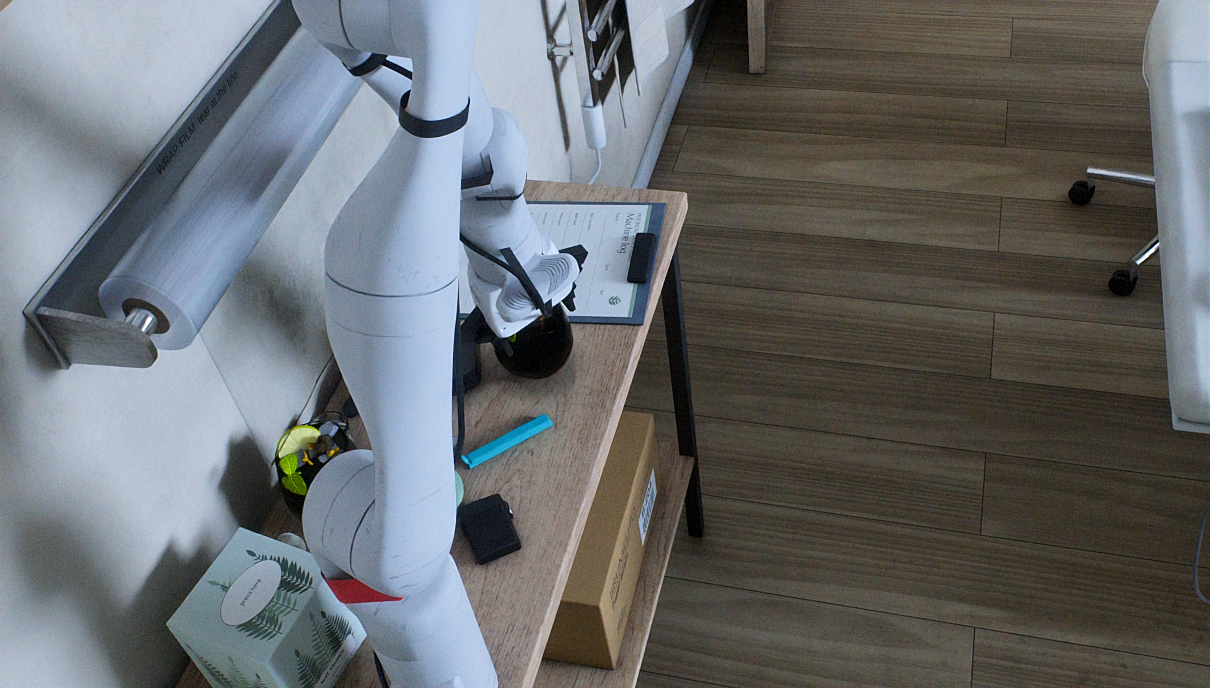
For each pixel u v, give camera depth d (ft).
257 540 3.729
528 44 6.518
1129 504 6.899
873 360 7.864
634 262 4.970
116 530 3.562
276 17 4.042
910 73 10.002
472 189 3.361
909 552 6.837
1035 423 7.369
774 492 7.223
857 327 8.082
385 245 2.520
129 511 3.612
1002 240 8.510
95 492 3.451
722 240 8.827
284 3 4.080
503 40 6.153
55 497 3.291
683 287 8.529
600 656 5.592
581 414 4.483
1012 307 8.056
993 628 6.456
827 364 7.883
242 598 3.583
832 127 9.613
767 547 6.961
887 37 10.400
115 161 3.376
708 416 7.686
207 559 4.048
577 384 4.589
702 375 7.934
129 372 3.539
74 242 3.252
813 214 8.917
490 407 4.555
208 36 3.731
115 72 3.336
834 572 6.799
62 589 3.360
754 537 7.018
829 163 9.306
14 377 3.092
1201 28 7.112
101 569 3.515
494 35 6.027
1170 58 7.080
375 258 2.535
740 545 6.990
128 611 3.661
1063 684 6.198
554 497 4.231
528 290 3.744
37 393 3.179
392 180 2.477
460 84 2.435
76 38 3.173
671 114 9.879
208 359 3.924
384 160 2.512
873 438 7.423
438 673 3.389
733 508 7.175
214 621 3.541
